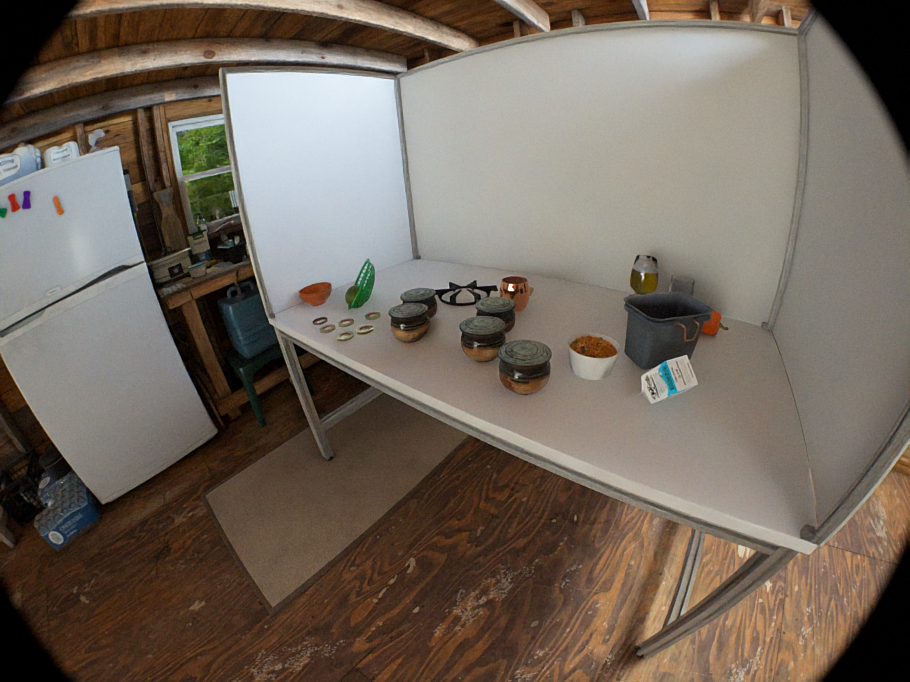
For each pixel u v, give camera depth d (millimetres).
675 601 620
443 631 828
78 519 953
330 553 1094
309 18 1210
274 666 687
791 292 630
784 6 555
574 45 786
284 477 1441
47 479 1013
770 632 525
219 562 1013
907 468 648
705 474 415
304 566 1037
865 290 270
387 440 1645
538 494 1283
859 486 191
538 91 951
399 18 1306
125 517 1125
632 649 668
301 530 1183
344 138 1196
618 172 929
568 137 977
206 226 1953
